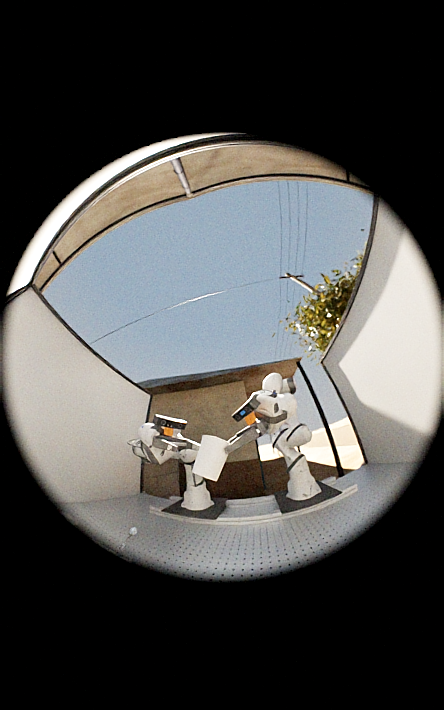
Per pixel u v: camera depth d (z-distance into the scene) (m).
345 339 0.624
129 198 0.443
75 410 0.402
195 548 0.148
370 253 0.260
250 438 0.246
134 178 0.314
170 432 0.362
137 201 0.498
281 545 0.128
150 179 0.381
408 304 0.181
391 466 0.197
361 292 0.407
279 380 0.637
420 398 0.155
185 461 0.535
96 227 0.487
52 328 0.327
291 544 0.121
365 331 0.452
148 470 0.791
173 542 0.163
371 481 0.214
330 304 2.181
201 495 0.448
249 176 0.432
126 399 0.812
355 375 0.574
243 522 0.288
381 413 0.362
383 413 0.349
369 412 0.450
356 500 0.174
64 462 0.229
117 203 0.426
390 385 0.321
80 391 0.464
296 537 0.143
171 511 0.342
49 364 0.305
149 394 1.089
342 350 0.671
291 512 0.275
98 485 0.327
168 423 0.365
